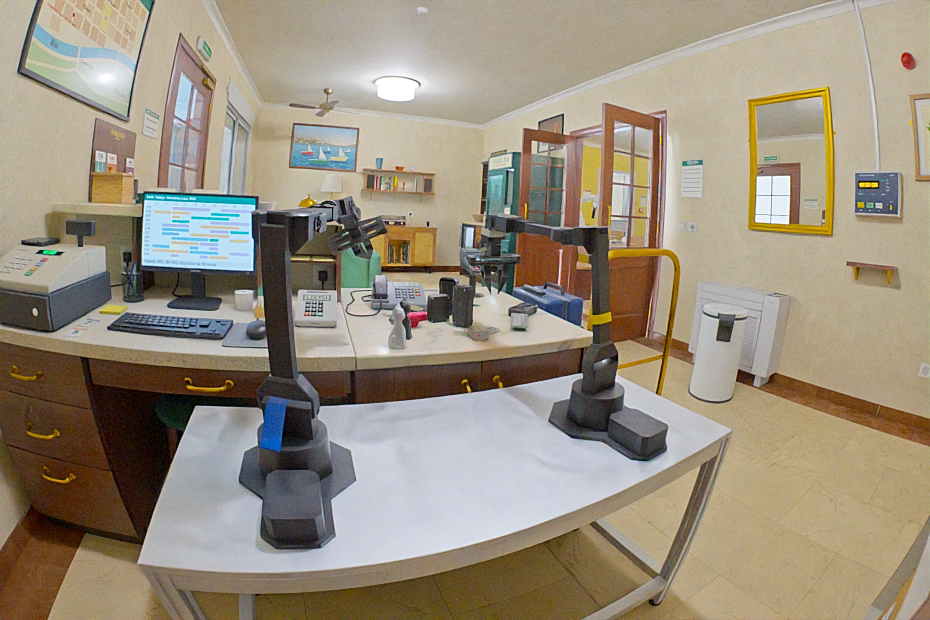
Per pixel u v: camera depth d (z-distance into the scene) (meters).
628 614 0.708
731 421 1.807
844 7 1.682
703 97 2.986
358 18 3.020
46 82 0.770
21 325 0.521
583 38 3.247
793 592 0.594
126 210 1.021
